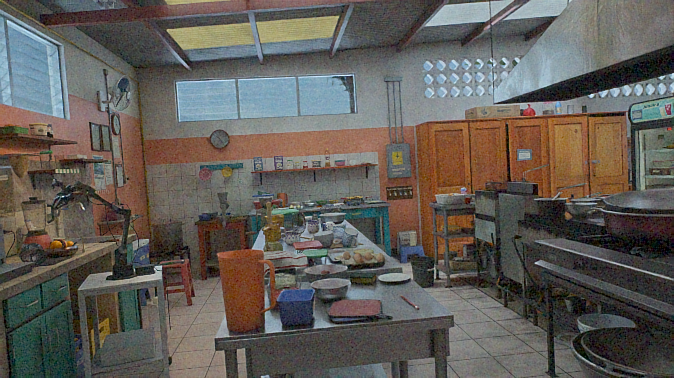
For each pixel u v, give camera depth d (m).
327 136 6.602
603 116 6.917
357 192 6.686
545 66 3.631
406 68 6.678
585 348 2.199
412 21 5.568
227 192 5.958
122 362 2.845
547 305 2.784
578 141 6.398
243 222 5.990
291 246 2.816
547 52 3.591
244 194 6.516
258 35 5.392
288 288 1.695
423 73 6.735
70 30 4.377
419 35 6.268
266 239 2.587
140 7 3.906
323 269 1.963
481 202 4.657
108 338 3.030
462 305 4.269
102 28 4.625
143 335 3.047
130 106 5.955
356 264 2.064
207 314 4.481
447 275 4.894
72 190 2.759
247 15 4.706
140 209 6.077
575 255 2.387
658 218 2.230
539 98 4.548
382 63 6.638
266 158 6.525
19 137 3.119
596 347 2.365
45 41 4.009
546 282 2.778
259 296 1.414
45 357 2.474
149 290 5.605
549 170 6.397
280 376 2.365
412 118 6.722
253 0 4.002
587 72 3.139
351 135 6.638
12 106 3.430
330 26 5.401
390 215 6.753
